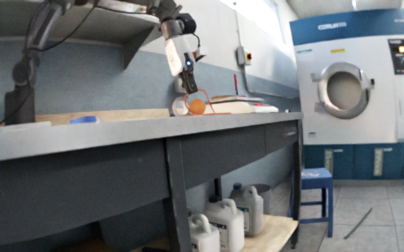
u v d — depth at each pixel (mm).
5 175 207
